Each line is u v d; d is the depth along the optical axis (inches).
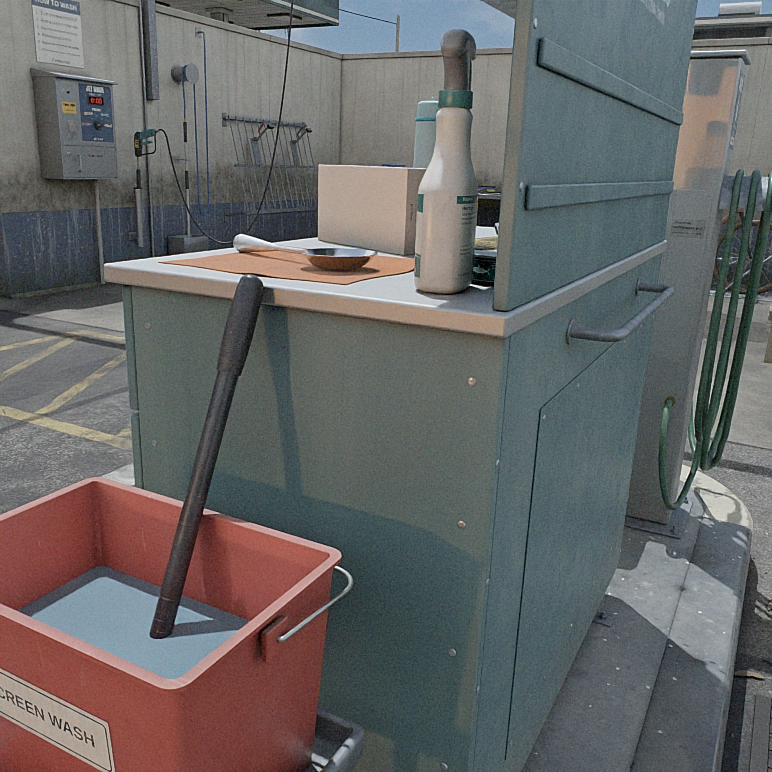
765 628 72.02
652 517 79.08
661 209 53.65
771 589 78.86
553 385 34.32
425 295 29.66
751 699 62.19
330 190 46.75
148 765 22.27
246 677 23.74
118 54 236.74
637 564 71.15
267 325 31.96
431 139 56.33
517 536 33.10
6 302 212.25
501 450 28.81
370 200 43.83
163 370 35.54
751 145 277.35
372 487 31.36
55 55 217.20
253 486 34.56
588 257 36.23
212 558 30.50
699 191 69.55
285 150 320.96
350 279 32.58
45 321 190.72
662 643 59.35
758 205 67.84
